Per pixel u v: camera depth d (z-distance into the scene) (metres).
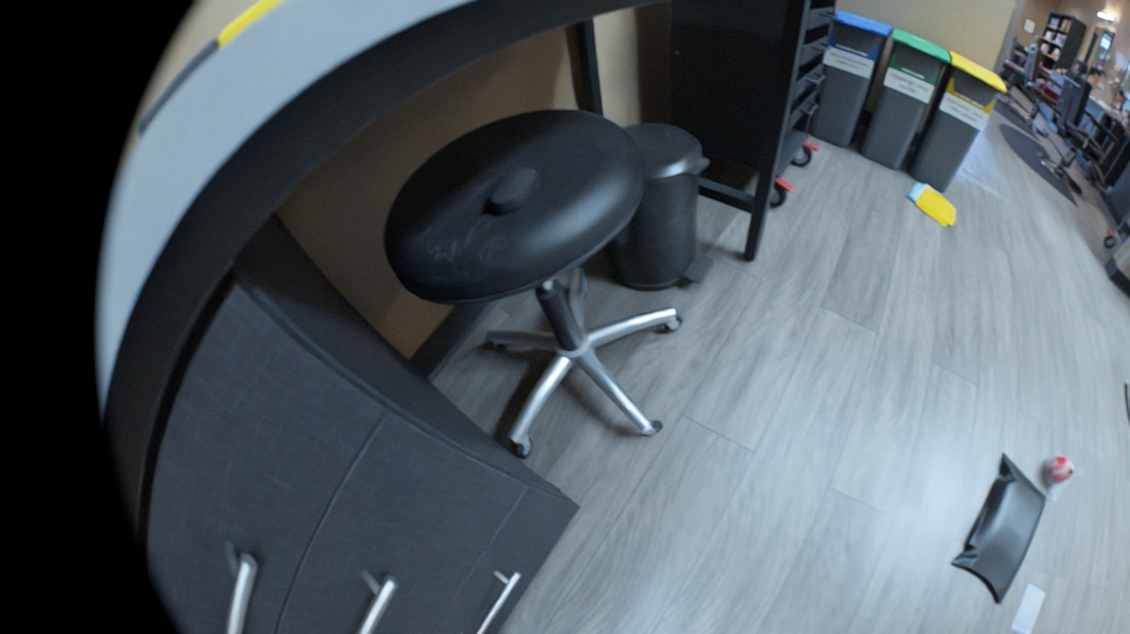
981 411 0.806
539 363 0.848
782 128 0.682
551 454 0.731
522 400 0.793
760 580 0.608
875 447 0.761
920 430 0.782
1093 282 1.178
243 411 0.075
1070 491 0.649
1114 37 1.250
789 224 1.149
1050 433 0.758
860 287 1.017
